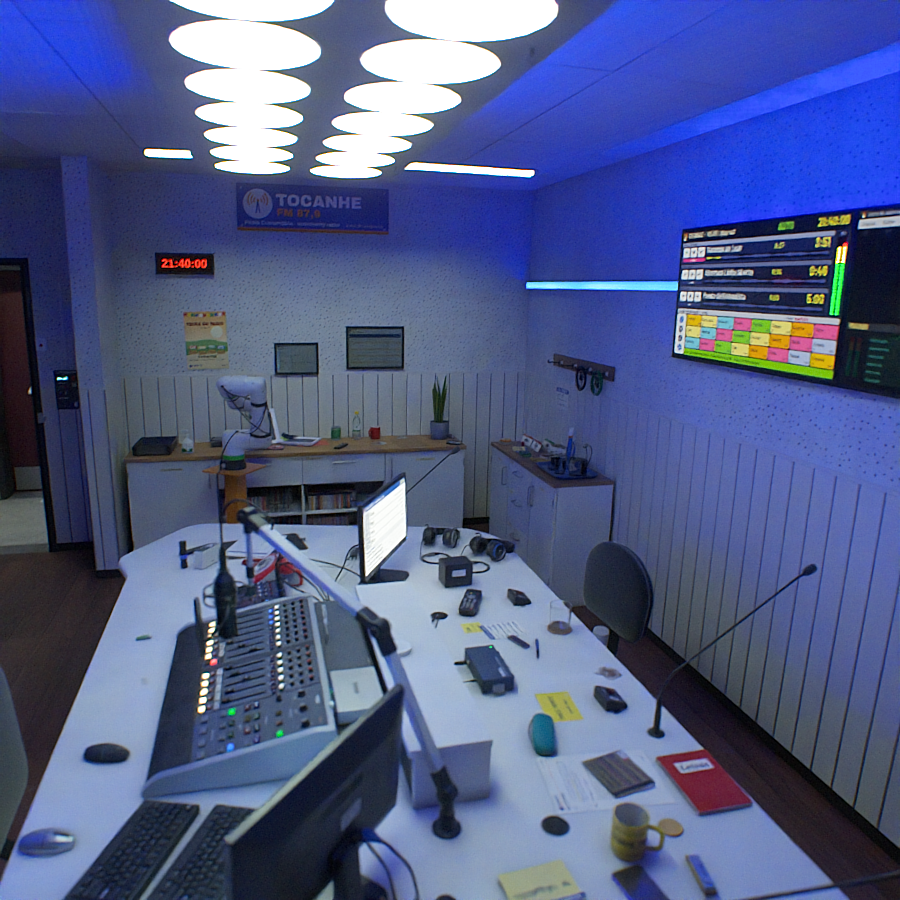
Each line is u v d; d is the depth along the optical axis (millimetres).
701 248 3275
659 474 3866
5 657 3660
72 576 4723
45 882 1380
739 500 3208
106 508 4607
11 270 6159
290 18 1190
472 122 3226
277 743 1690
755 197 3014
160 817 1545
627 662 3775
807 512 2798
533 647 2398
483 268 5502
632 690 2142
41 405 4905
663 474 3826
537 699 2088
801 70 2307
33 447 6531
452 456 5289
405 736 1640
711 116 2978
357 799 1309
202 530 3475
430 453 5240
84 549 5206
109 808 1597
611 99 2771
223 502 4983
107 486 4578
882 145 2363
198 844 1477
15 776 1937
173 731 1813
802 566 2830
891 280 2268
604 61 2308
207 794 1658
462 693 1823
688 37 2055
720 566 3361
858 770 2561
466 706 1765
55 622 4068
